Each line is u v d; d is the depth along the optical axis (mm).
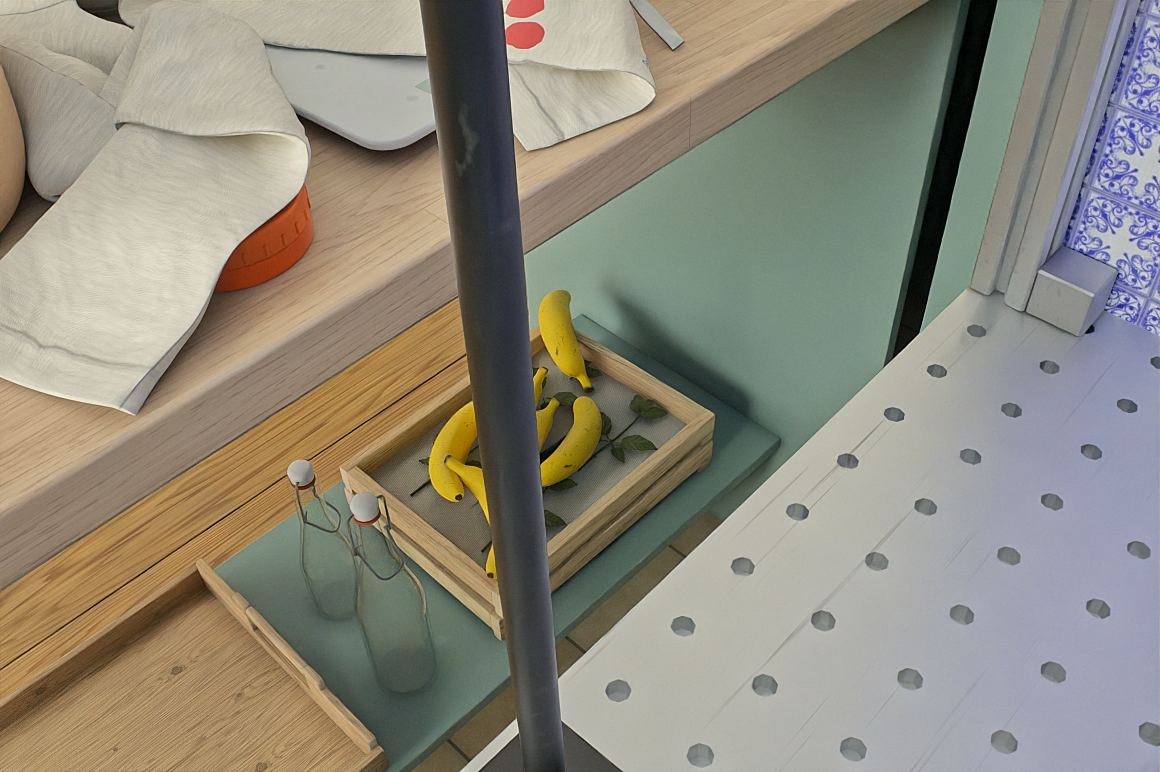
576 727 539
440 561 1186
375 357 1830
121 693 1139
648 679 556
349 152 622
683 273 1337
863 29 762
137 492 494
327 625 1198
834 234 1129
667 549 1539
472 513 1233
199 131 550
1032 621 571
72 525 476
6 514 448
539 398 1328
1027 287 724
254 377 512
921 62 950
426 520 1228
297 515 1307
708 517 1576
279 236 533
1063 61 633
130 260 518
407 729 1109
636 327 1467
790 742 529
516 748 519
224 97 562
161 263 512
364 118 612
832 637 569
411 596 1222
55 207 546
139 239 520
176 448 498
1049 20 617
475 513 1232
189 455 506
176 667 1159
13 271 527
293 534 1287
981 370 702
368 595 1224
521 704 437
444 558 1173
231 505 1618
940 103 961
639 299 1429
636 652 567
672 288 1368
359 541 1277
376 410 1745
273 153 560
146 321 505
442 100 252
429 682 1146
